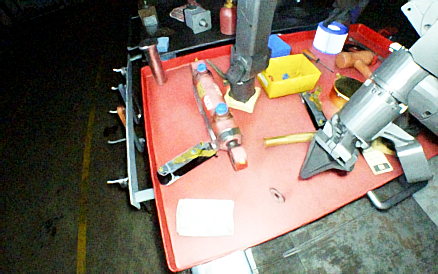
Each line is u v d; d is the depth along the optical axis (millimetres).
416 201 444
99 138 1772
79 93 2254
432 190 428
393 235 405
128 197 1399
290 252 404
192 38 732
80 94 2238
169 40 742
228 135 348
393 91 173
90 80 2398
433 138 389
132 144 535
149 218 1296
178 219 334
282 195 324
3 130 2010
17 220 1323
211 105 397
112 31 3340
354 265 382
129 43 864
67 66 2744
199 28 742
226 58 638
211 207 335
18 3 4667
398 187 474
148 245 1186
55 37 3668
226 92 537
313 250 415
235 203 358
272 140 407
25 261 1136
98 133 1811
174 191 382
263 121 467
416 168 175
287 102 497
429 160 451
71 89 2333
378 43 642
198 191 379
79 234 1243
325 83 532
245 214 344
